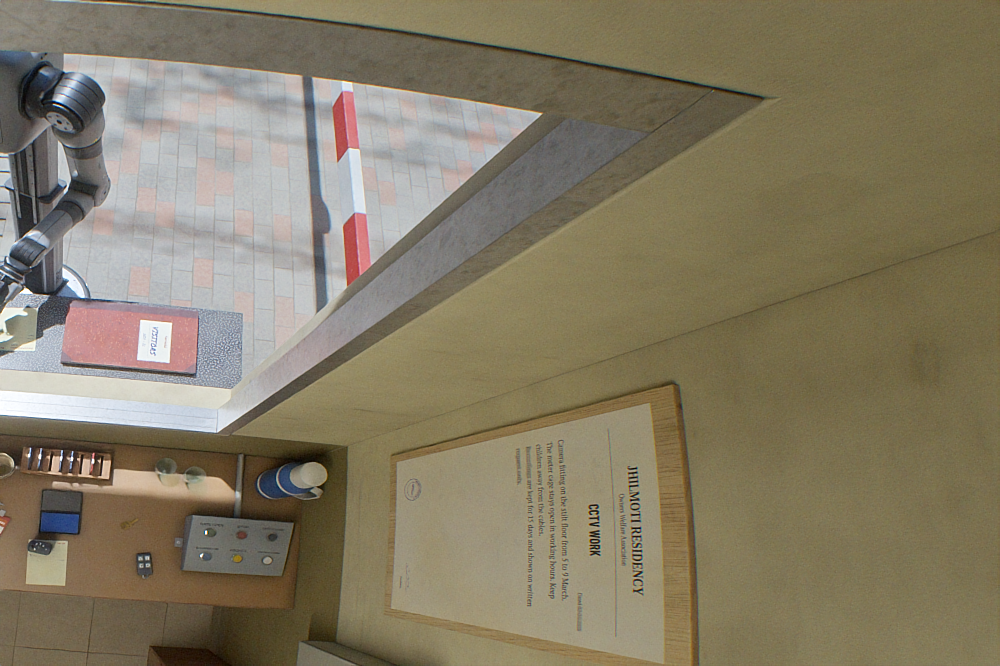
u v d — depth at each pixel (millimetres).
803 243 325
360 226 1442
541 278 430
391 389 794
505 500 714
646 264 383
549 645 602
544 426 656
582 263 397
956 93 201
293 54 251
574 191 319
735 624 416
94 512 1454
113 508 1455
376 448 1109
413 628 896
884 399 333
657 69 222
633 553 514
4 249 2424
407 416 933
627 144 276
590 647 546
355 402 885
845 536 349
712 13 191
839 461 357
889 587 320
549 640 603
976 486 284
